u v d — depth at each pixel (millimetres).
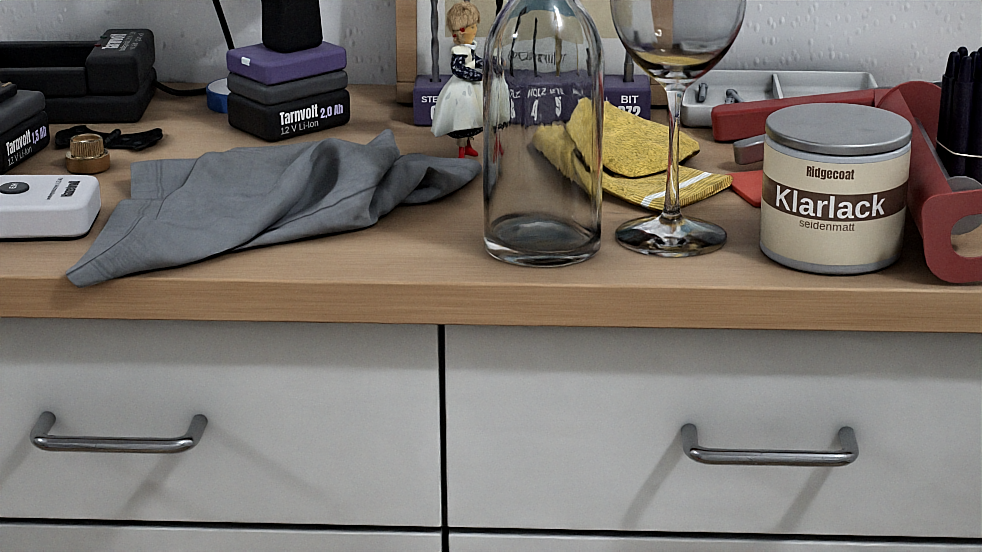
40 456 1171
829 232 1087
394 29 1469
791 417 1133
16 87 1311
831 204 1081
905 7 1441
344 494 1170
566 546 1175
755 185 1239
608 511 1164
